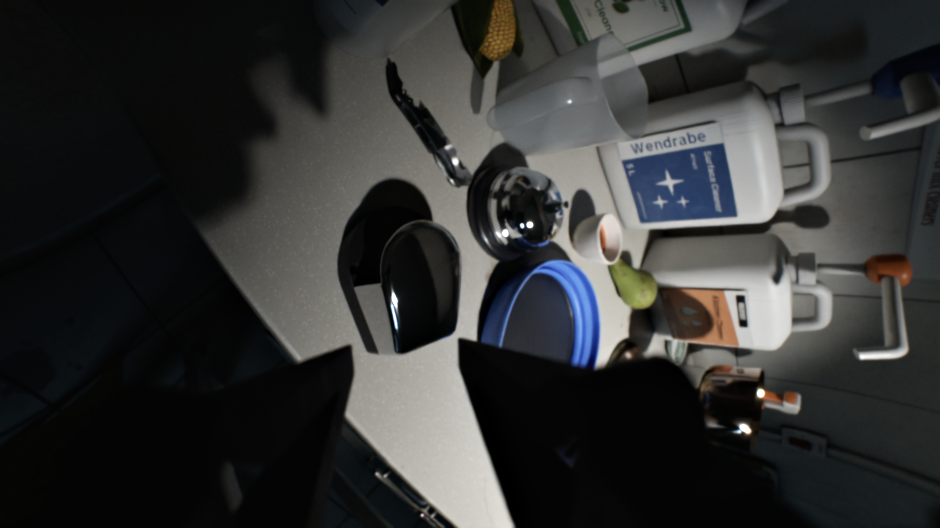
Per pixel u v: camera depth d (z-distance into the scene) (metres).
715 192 0.412
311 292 0.250
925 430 0.517
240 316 0.963
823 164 0.343
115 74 0.170
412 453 0.297
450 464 0.323
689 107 0.397
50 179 0.422
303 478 0.072
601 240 0.450
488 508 0.353
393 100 0.294
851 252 0.444
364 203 0.278
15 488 0.507
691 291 0.513
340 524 1.105
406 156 0.303
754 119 0.342
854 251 0.440
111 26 0.168
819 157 0.343
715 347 0.722
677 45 0.356
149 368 0.796
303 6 0.245
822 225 0.454
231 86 0.215
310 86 0.251
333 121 0.263
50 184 0.435
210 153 0.208
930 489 0.573
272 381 0.072
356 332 0.271
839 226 0.438
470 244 0.346
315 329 0.251
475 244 0.350
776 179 0.363
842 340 0.516
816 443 0.647
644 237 0.602
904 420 0.526
